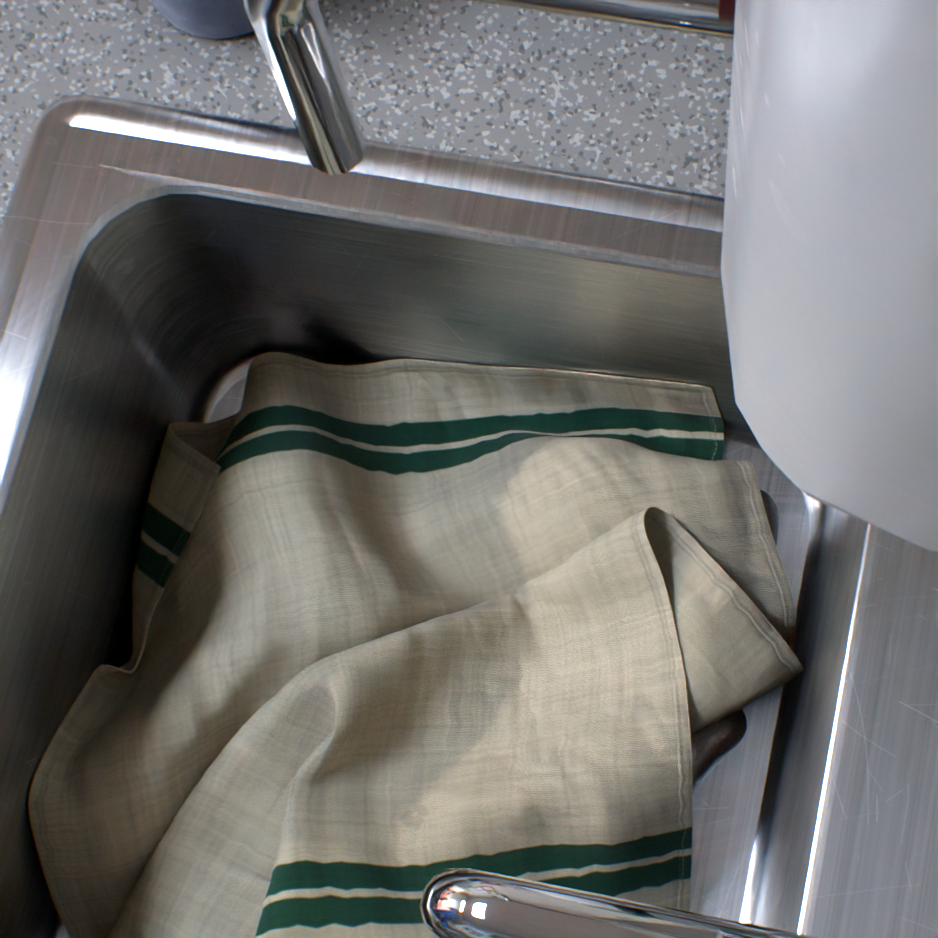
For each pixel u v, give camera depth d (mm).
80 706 828
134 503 855
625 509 816
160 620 865
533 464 841
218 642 806
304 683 794
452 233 744
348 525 823
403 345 876
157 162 762
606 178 744
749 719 848
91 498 807
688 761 779
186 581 850
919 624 681
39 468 753
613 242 735
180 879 794
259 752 802
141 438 850
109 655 855
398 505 863
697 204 734
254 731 802
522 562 840
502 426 892
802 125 123
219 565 833
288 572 808
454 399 898
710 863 831
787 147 129
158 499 854
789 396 173
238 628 805
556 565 833
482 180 746
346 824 783
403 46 770
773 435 189
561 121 754
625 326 794
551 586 823
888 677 676
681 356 813
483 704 823
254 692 807
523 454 855
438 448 888
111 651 857
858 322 143
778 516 852
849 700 675
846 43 107
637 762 777
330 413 872
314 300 846
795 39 115
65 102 772
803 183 130
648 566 798
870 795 665
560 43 765
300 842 767
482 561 847
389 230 752
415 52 769
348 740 790
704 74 755
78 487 792
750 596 801
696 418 878
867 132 114
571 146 751
